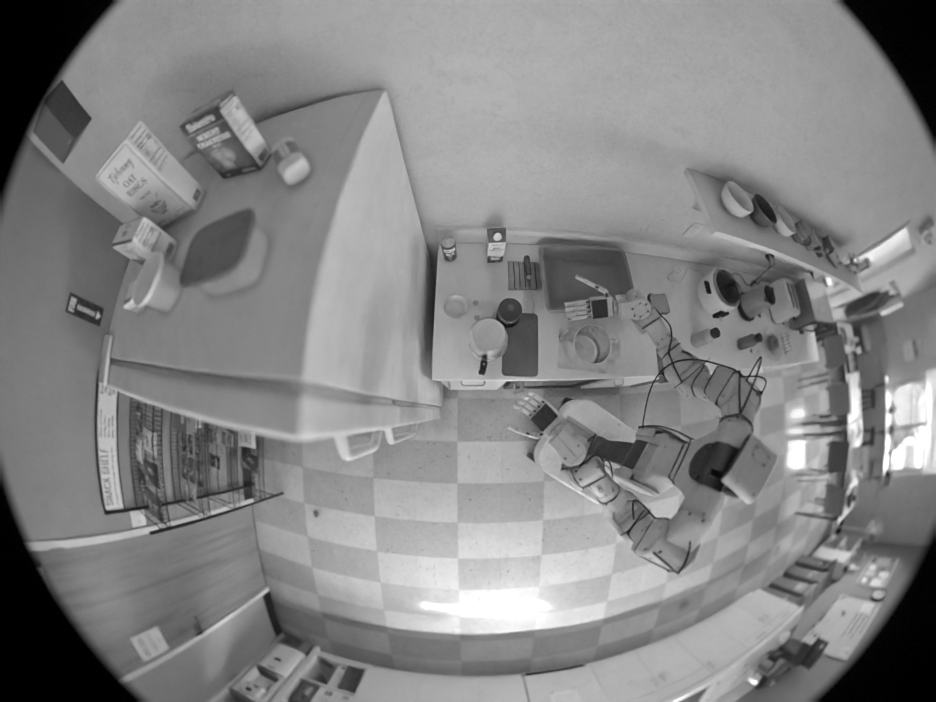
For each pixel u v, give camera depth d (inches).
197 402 12.02
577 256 48.53
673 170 29.03
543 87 21.01
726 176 26.80
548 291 47.42
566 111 23.69
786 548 56.87
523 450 74.58
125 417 26.92
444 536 67.85
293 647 45.26
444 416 76.71
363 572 63.42
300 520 66.78
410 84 20.63
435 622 59.18
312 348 13.48
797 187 21.93
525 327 45.75
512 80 20.49
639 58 15.27
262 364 12.71
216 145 12.68
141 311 13.39
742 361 44.86
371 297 22.50
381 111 19.36
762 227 26.24
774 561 56.03
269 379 13.18
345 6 10.65
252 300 13.64
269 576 59.35
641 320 36.05
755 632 27.53
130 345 12.64
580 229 45.71
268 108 19.14
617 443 43.69
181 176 12.78
